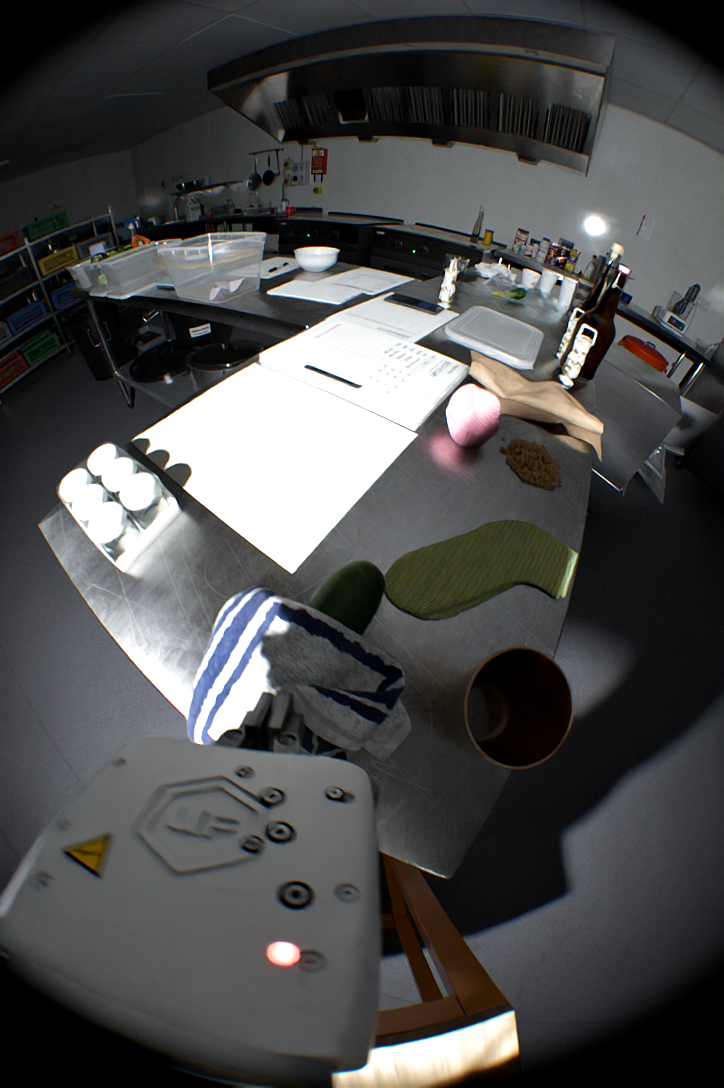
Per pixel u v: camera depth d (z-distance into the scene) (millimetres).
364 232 2052
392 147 1809
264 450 389
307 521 338
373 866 57
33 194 1730
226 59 776
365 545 331
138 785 69
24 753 658
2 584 1018
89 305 1148
